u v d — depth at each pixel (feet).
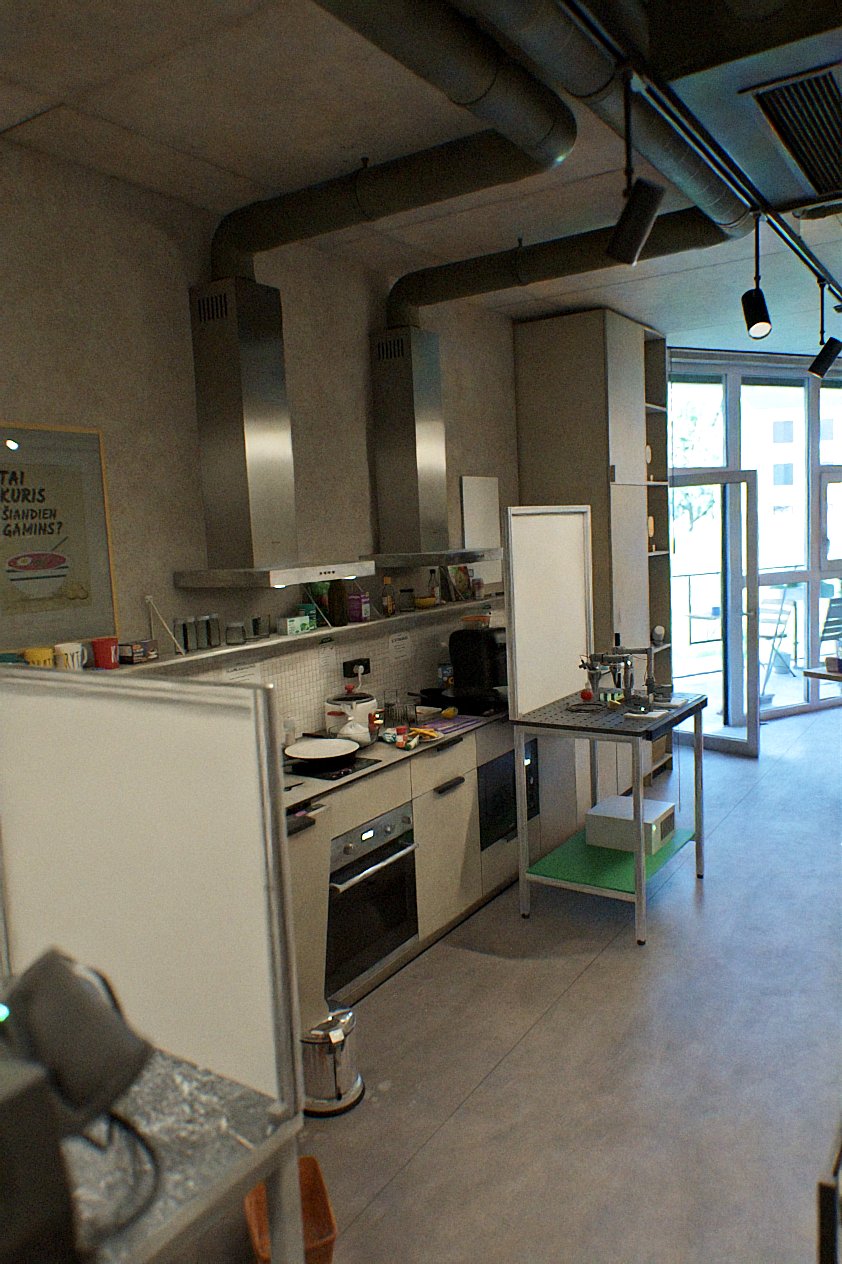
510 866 14.155
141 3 6.787
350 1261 7.286
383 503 14.250
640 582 18.736
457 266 13.252
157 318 10.602
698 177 9.221
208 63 7.701
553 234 12.753
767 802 18.193
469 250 13.316
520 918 13.422
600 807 14.447
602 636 17.693
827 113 7.643
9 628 9.075
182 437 10.958
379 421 14.119
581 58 6.736
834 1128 8.574
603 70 6.993
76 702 5.952
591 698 14.239
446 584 16.094
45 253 9.373
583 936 12.749
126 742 5.709
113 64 7.639
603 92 7.208
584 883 12.778
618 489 17.594
